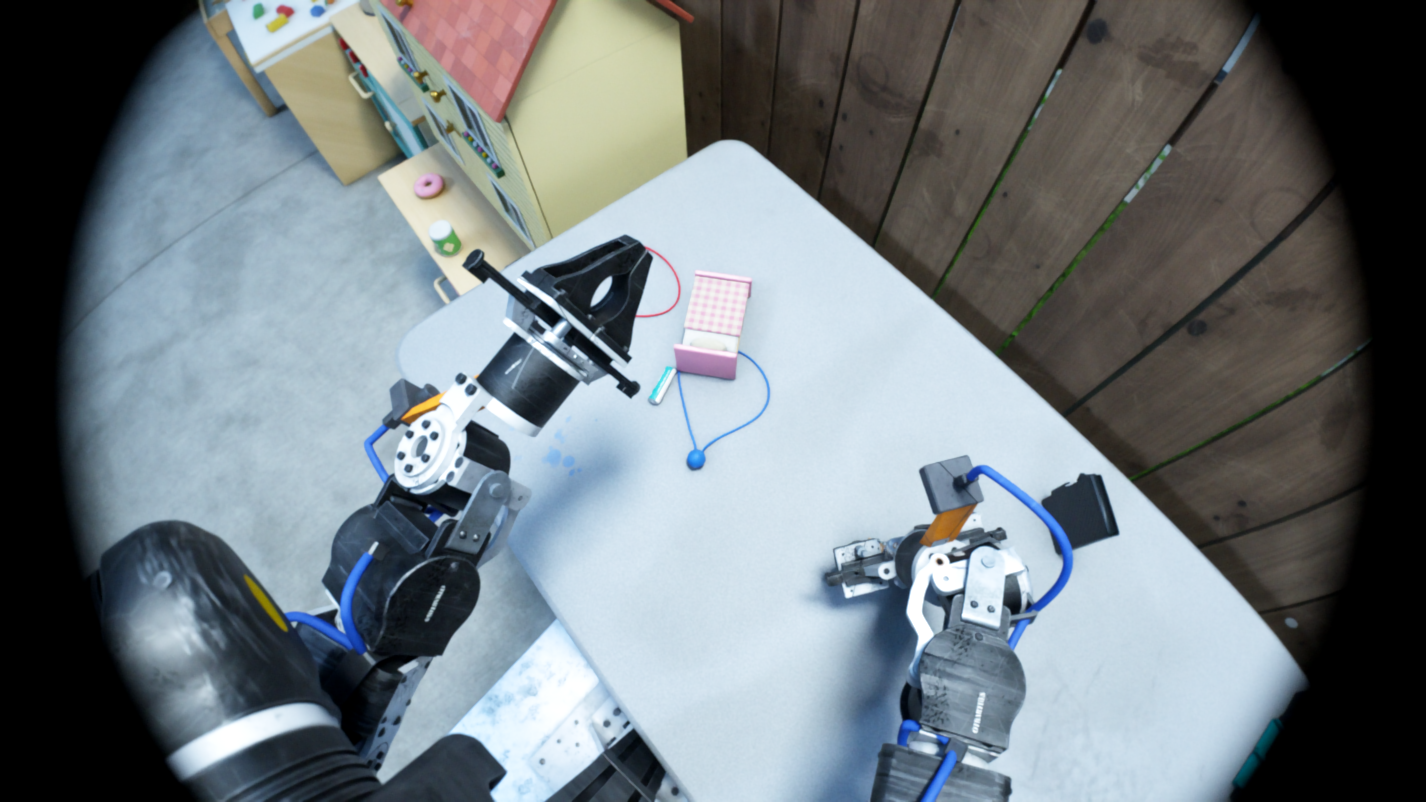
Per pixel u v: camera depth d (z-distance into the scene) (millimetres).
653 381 709
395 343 1588
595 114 774
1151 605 589
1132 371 755
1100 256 696
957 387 704
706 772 532
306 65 1492
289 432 1474
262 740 155
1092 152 623
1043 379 909
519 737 773
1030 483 651
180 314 1645
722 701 559
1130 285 683
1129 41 514
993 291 887
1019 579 391
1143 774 516
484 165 941
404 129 1361
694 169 859
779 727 549
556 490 651
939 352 725
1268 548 704
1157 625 580
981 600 367
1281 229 492
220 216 1817
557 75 690
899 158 878
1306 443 583
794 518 637
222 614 168
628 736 612
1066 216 703
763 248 795
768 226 812
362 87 1654
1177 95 508
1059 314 806
